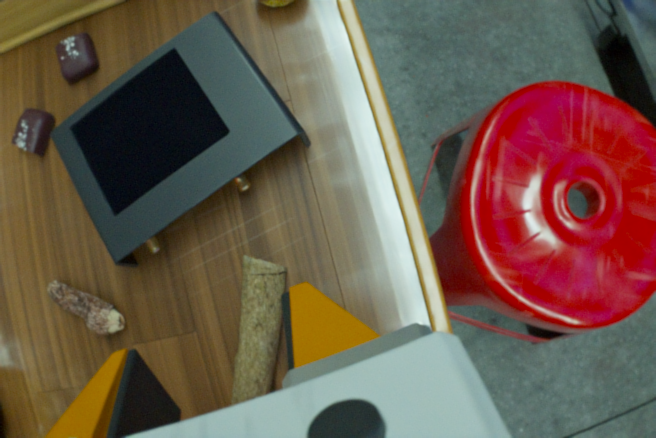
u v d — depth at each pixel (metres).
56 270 0.310
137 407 0.091
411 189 0.297
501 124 0.578
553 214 0.562
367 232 0.295
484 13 1.074
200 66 0.285
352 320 0.081
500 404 0.967
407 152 1.049
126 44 0.326
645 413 0.928
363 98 0.305
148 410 0.095
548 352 0.971
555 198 0.564
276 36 0.316
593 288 0.546
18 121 0.311
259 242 0.300
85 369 0.300
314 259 0.296
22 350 0.306
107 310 0.289
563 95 0.575
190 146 0.282
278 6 0.319
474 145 0.582
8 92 0.332
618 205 0.554
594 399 0.947
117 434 0.080
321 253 0.296
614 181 0.558
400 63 1.075
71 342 0.303
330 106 0.307
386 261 0.292
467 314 0.998
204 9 0.323
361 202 0.298
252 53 0.316
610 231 0.551
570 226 0.558
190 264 0.302
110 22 0.330
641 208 0.551
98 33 0.330
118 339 0.301
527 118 0.578
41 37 0.335
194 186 0.276
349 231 0.296
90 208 0.281
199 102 0.285
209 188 0.276
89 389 0.090
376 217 0.296
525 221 0.564
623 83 1.029
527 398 0.963
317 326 0.083
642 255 0.544
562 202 0.559
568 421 0.947
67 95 0.325
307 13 0.316
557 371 0.964
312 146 0.305
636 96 1.018
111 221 0.279
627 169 0.559
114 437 0.079
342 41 0.311
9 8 0.294
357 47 0.310
